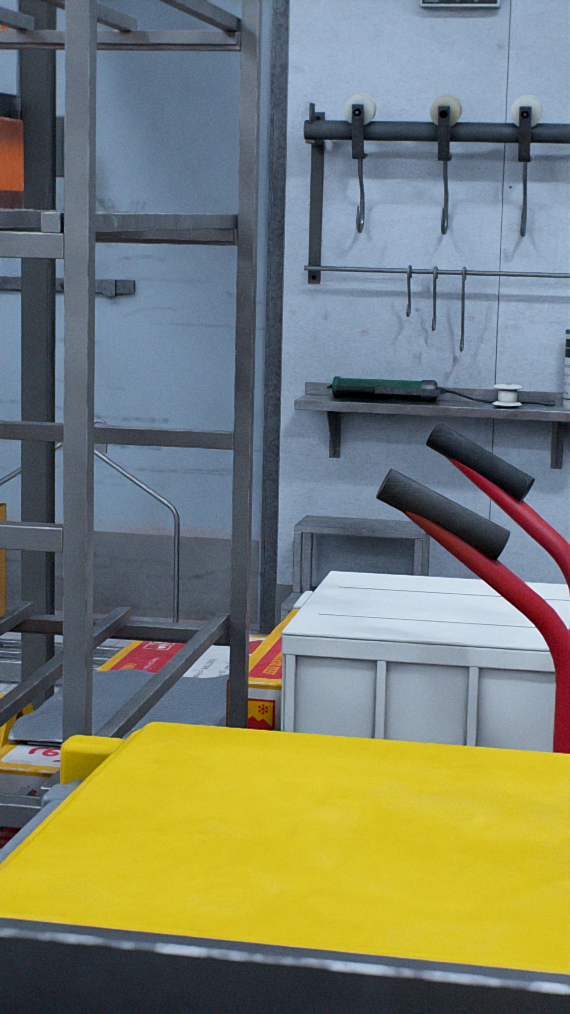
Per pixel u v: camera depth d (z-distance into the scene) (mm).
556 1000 904
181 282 5875
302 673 2300
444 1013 917
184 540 6001
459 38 5535
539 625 1725
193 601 6026
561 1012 905
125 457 5999
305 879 1200
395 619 2365
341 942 1098
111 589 6076
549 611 1723
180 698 3256
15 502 6097
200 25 5739
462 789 1395
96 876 1197
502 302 5629
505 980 910
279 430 5824
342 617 2370
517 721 2260
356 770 1437
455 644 2249
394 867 1226
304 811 1336
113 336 5945
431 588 2566
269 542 5928
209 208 5821
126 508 6025
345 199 5675
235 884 1188
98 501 6040
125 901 1155
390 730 2291
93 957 950
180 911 1141
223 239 2564
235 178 5790
